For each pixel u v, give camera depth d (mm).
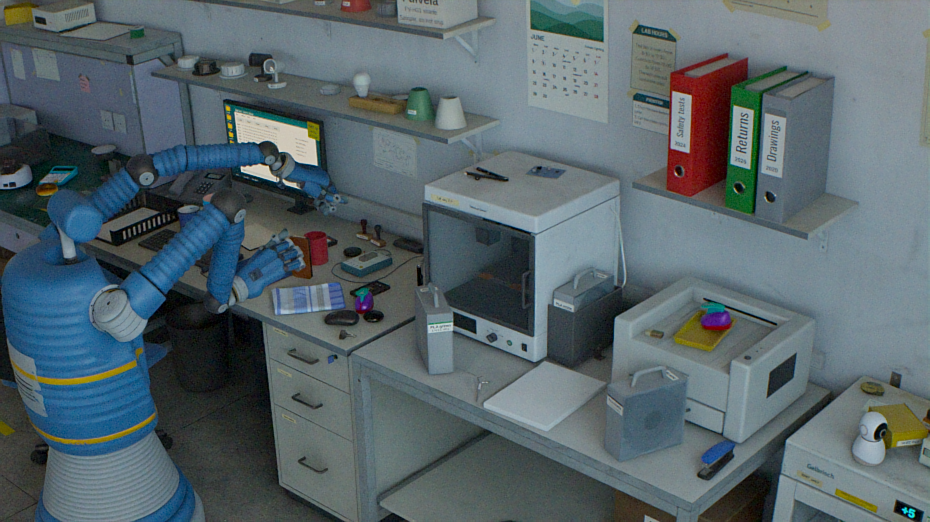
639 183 3151
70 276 3615
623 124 3442
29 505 4649
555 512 3865
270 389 4223
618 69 3363
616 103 3426
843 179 2947
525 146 3780
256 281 3968
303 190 4074
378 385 3922
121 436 3884
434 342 3505
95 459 3979
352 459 4024
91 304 3617
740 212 2938
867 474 2767
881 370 3103
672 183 3071
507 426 3327
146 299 3550
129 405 3836
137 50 4786
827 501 2891
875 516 2794
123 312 3535
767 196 2920
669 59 3207
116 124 5458
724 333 3150
